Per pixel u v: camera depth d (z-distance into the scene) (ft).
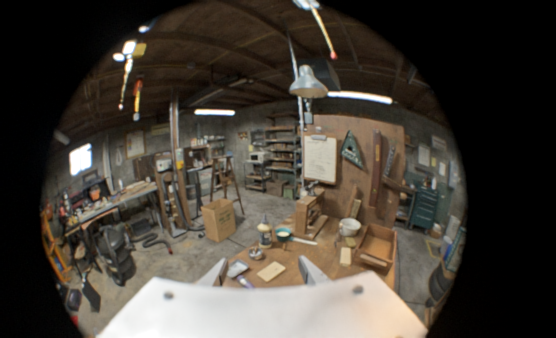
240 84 5.838
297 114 10.558
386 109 6.254
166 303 0.180
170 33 1.611
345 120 2.487
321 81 4.013
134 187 7.090
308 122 2.995
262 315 0.173
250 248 2.477
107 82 2.337
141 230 8.380
